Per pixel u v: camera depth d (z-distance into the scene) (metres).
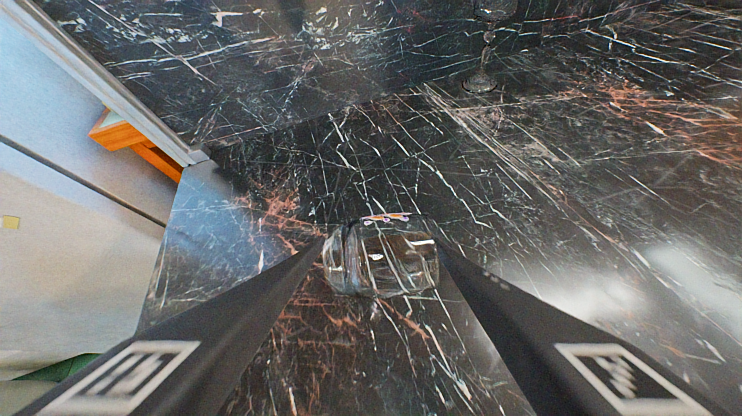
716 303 0.237
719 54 0.439
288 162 0.462
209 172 0.483
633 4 0.535
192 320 0.075
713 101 0.380
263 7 0.366
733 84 0.393
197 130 0.482
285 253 0.348
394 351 0.257
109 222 0.529
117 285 0.699
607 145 0.364
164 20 0.347
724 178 0.306
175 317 0.076
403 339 0.262
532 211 0.323
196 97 0.436
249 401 0.253
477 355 0.244
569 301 0.257
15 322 0.688
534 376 0.063
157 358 0.059
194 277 0.350
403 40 0.459
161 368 0.056
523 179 0.354
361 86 0.506
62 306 0.697
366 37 0.437
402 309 0.280
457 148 0.411
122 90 0.389
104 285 0.682
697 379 0.209
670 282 0.253
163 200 0.688
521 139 0.399
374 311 0.283
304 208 0.390
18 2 0.285
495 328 0.084
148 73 0.389
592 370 0.056
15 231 0.474
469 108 0.466
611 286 0.259
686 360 0.217
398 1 0.408
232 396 0.258
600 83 0.446
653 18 0.541
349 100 0.523
